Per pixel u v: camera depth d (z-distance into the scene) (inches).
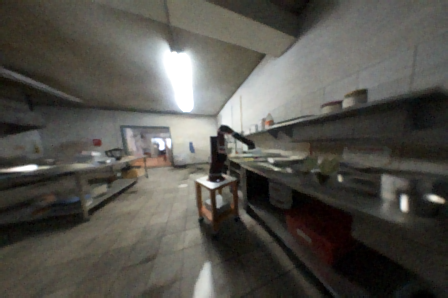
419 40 20.93
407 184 14.02
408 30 21.86
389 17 23.74
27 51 54.38
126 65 65.53
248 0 35.37
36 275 27.38
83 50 54.69
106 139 141.33
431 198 12.54
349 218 27.95
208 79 81.83
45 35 46.99
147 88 92.08
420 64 21.03
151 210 53.84
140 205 58.72
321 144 38.30
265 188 56.68
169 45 53.29
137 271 27.63
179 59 60.27
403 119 23.18
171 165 176.86
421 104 20.93
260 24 37.89
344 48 30.79
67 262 30.30
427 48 20.30
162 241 36.14
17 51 54.22
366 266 22.03
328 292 22.81
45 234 40.51
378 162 26.75
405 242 11.16
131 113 147.45
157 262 29.64
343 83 31.60
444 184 19.49
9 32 45.40
